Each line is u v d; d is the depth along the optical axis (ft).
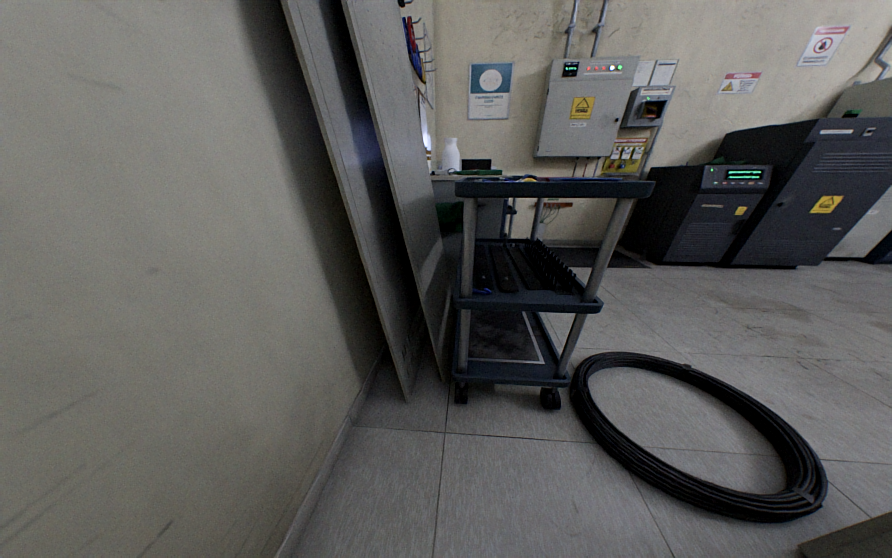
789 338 3.821
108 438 0.778
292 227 1.548
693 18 5.716
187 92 0.948
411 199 2.244
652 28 5.850
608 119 6.415
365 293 2.728
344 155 1.537
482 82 6.604
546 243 8.885
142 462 0.865
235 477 1.232
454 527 1.789
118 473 0.805
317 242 1.813
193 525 1.044
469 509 1.885
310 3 1.260
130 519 0.841
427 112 5.859
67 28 0.664
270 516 1.478
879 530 1.335
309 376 1.793
